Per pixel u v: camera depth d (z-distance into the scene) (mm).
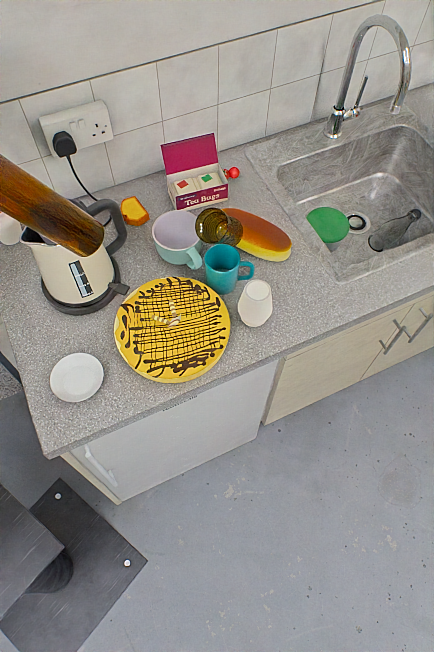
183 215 1124
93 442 1091
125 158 1213
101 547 1666
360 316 1087
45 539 960
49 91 989
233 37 1080
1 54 899
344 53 1247
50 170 1145
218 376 1012
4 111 982
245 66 1147
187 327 1024
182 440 1400
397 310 1305
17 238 1165
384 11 1194
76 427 956
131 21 954
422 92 1472
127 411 973
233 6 1021
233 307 1095
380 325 1350
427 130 1384
